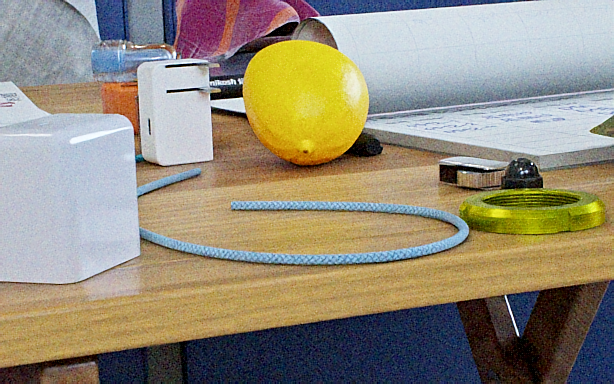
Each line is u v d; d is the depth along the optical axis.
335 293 0.552
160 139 0.809
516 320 1.541
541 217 0.599
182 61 0.815
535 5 0.979
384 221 0.638
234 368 1.437
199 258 0.580
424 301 0.567
